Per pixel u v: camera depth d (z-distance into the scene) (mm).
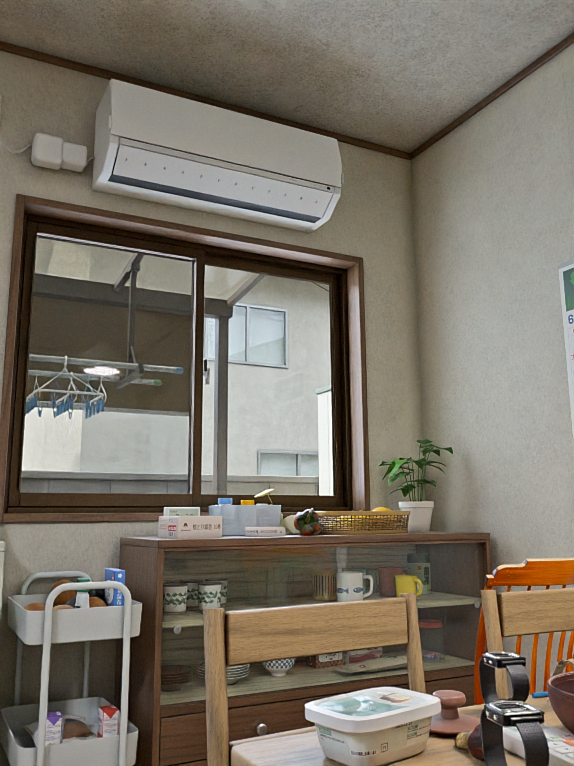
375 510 2344
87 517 2111
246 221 2553
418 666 1202
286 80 2462
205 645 1036
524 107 2406
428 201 2837
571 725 710
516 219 2396
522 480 2277
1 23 2168
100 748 1627
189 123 2250
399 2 2094
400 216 2888
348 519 2314
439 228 2760
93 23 2171
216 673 1021
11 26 2181
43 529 2060
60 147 2212
